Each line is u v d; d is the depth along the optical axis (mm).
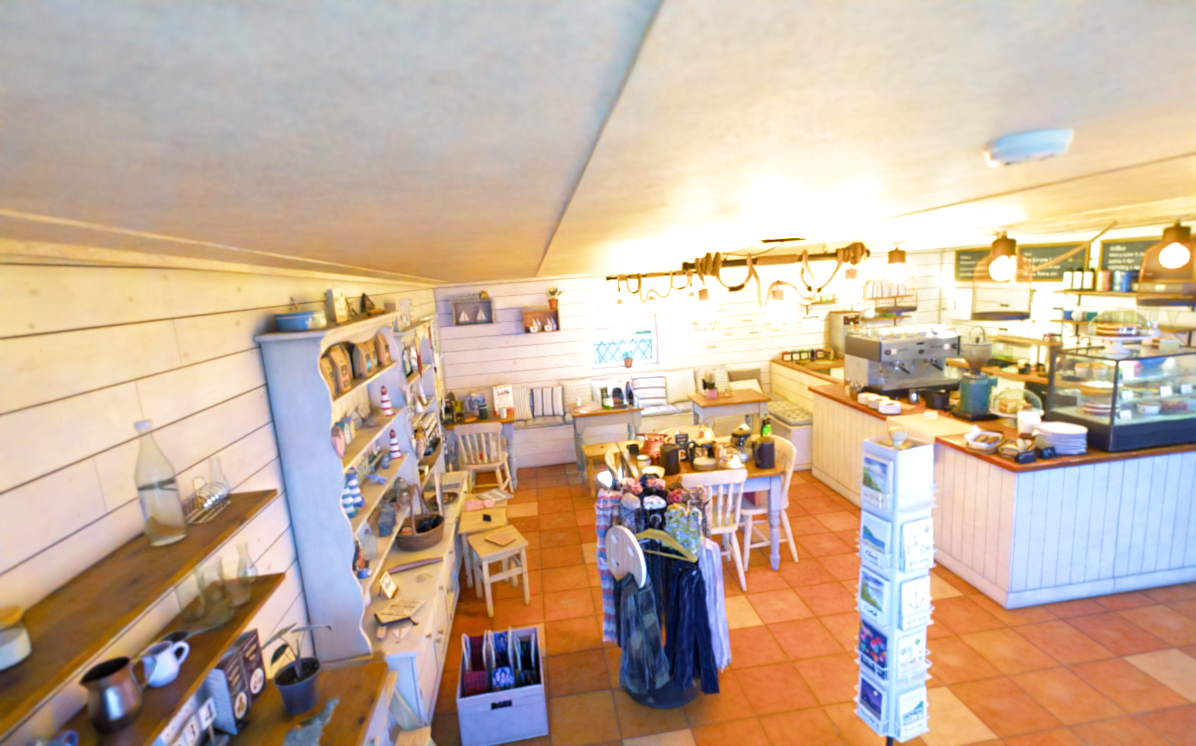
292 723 1695
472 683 2726
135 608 1118
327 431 2323
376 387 3569
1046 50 531
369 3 361
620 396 6047
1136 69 607
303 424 2307
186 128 570
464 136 670
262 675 1845
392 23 388
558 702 2909
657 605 2935
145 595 1163
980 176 1292
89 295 1389
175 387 1689
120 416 1456
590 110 608
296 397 2285
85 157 642
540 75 500
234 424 1999
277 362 2253
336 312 2749
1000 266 3381
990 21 457
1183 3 451
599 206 1317
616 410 5798
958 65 554
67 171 693
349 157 726
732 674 3019
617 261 4101
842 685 2887
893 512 1834
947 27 463
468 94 534
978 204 1925
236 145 639
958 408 4339
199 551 1349
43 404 1237
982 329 6536
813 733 2609
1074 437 3301
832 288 7122
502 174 894
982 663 2970
